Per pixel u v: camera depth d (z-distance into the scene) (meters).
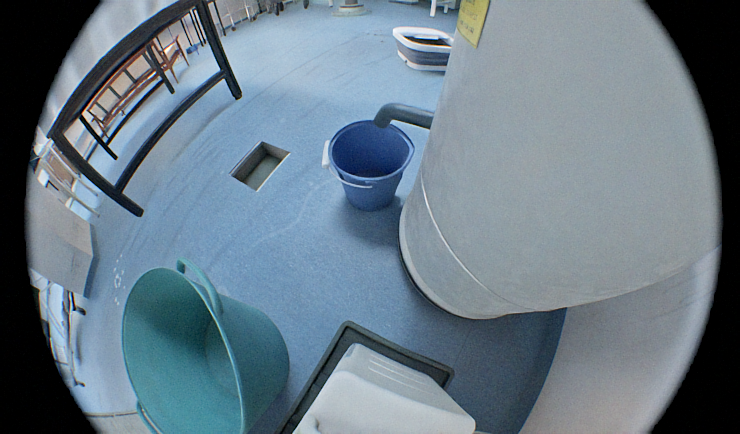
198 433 0.166
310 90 0.932
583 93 0.056
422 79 0.989
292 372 0.436
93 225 0.562
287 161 0.722
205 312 0.445
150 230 0.593
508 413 0.360
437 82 0.983
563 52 0.053
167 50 1.044
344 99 0.886
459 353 0.462
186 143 0.809
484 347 0.464
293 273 0.553
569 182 0.090
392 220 0.625
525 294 0.196
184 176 0.710
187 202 0.651
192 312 0.401
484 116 0.135
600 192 0.073
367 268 0.564
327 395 0.204
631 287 0.081
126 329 0.193
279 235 0.600
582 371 0.245
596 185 0.073
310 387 0.412
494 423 0.351
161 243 0.571
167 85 1.068
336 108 0.854
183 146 0.801
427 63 0.995
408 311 0.515
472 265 0.243
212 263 0.553
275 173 0.699
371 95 0.901
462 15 0.119
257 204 0.645
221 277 0.536
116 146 0.961
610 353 0.192
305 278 0.548
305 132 0.787
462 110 0.162
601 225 0.080
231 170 0.712
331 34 1.392
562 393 0.258
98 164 0.902
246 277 0.542
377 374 0.269
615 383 0.125
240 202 0.649
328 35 1.380
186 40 1.848
